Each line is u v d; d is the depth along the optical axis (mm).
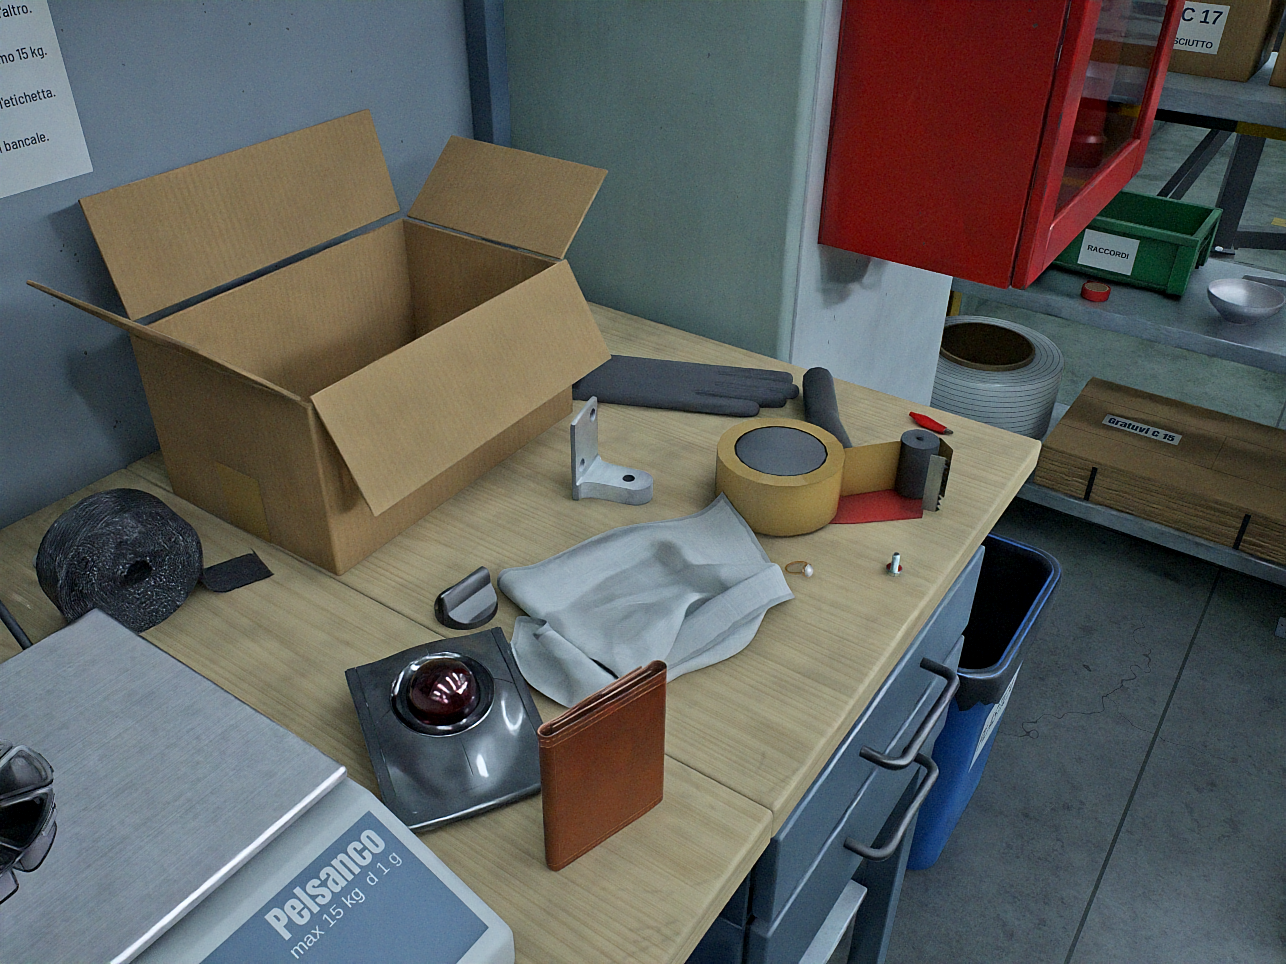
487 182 1018
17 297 832
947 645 1003
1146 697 1949
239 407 798
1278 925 1573
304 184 950
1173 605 2158
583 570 837
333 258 986
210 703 599
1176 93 1774
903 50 989
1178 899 1607
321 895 527
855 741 821
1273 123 1716
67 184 835
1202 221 2128
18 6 766
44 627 782
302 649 765
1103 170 1172
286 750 572
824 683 741
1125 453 2184
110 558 737
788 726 708
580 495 915
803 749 692
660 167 1144
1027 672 1999
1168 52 1234
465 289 1039
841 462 873
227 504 876
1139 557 2285
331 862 538
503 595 815
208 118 916
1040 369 2301
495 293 1019
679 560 826
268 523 854
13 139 792
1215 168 4403
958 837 1696
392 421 793
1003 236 1014
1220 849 1681
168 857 516
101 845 522
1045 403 2309
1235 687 1971
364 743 694
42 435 885
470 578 790
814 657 762
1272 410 2797
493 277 1011
